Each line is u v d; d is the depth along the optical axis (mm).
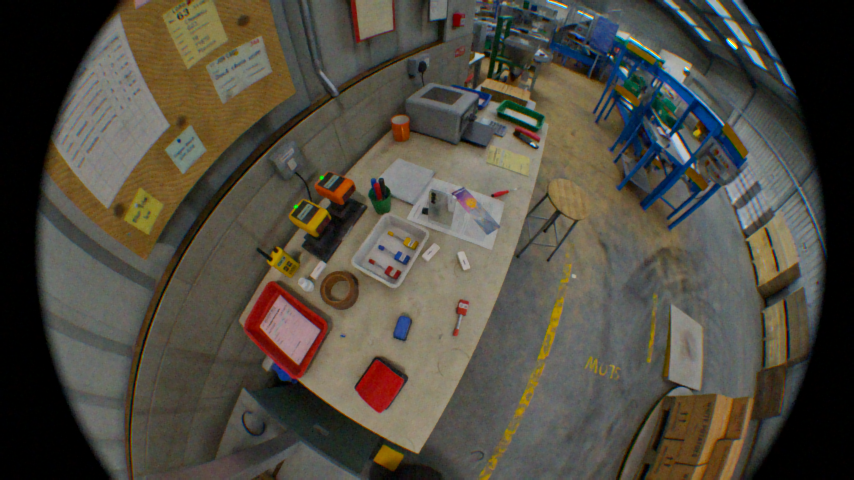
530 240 1496
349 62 607
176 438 228
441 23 864
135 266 217
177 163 239
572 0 6243
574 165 2248
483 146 929
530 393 1226
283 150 497
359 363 535
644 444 807
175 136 208
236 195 441
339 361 533
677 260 1719
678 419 672
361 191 791
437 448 1060
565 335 1406
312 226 519
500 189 815
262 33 250
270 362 751
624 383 1184
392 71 764
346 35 512
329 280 596
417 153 890
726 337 1137
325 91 612
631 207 2026
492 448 1053
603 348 1340
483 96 1130
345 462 502
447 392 509
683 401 737
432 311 609
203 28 123
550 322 1453
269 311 571
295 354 523
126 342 167
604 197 2051
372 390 456
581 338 1389
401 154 885
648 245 1793
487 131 930
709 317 1337
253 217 526
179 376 317
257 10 195
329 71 561
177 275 317
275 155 489
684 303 1463
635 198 2108
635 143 2566
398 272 639
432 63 985
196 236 357
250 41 240
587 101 3336
